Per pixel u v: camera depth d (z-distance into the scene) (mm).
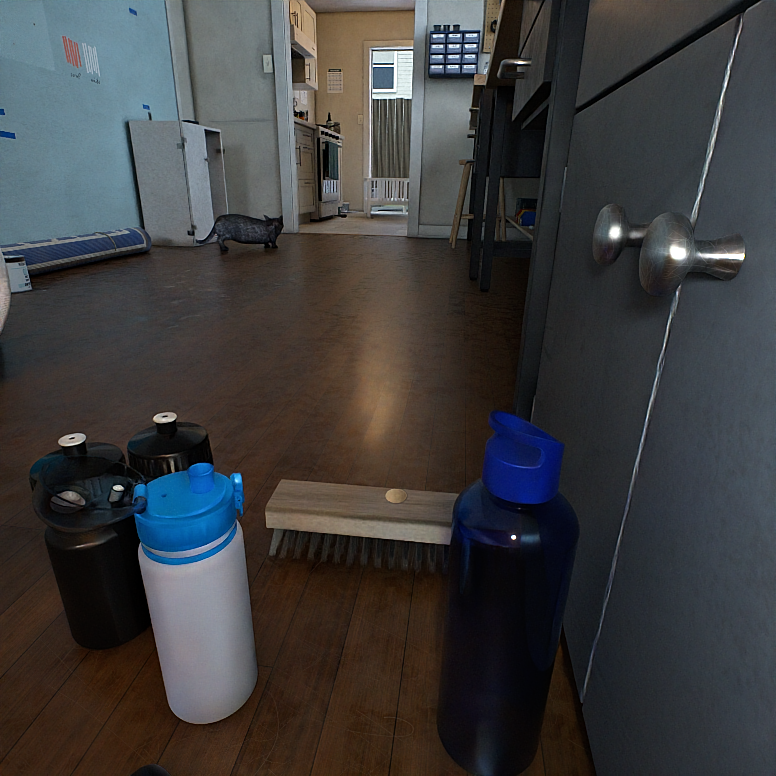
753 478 171
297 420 920
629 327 303
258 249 3174
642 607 255
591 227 407
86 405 964
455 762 380
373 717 411
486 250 1981
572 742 395
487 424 918
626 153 331
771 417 164
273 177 4034
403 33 6551
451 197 3901
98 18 2756
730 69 208
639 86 314
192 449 450
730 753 173
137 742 390
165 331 1439
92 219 2821
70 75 2592
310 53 5240
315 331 1466
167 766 374
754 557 168
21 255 1903
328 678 443
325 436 864
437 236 3994
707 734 188
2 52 2206
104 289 1965
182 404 976
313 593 534
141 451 440
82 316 1579
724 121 207
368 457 801
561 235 526
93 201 2819
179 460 443
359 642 479
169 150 3053
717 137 212
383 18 6522
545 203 595
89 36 2701
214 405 974
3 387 1039
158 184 3138
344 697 427
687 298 229
